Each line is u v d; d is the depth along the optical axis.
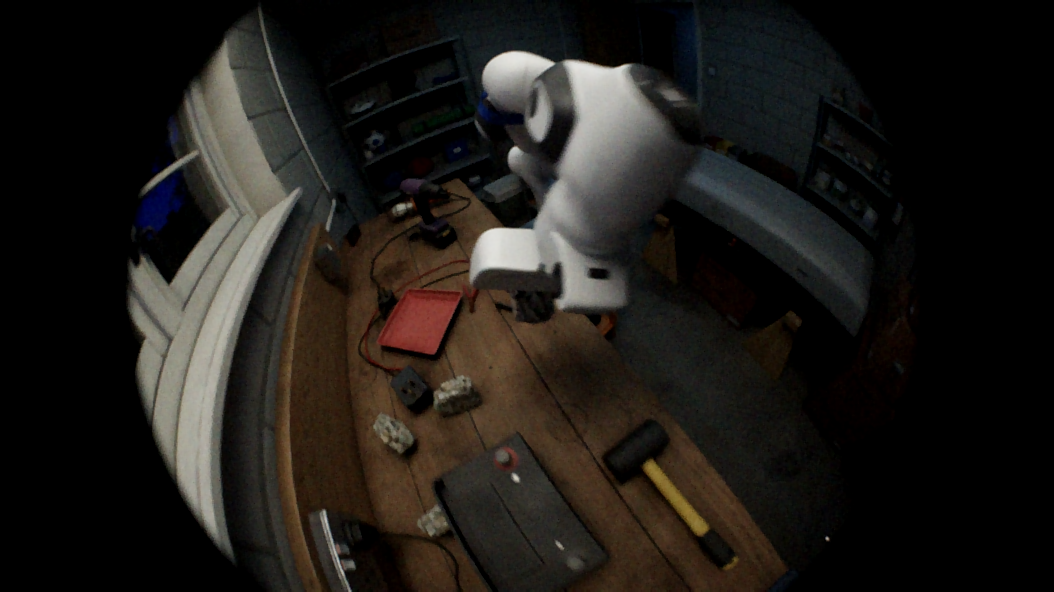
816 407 0.865
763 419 1.030
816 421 0.866
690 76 3.314
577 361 0.541
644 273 1.845
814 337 1.193
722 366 1.293
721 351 1.351
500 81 0.348
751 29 1.179
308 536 0.202
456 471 0.298
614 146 0.155
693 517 0.284
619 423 0.443
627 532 0.316
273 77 0.615
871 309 1.082
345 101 1.900
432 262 0.842
